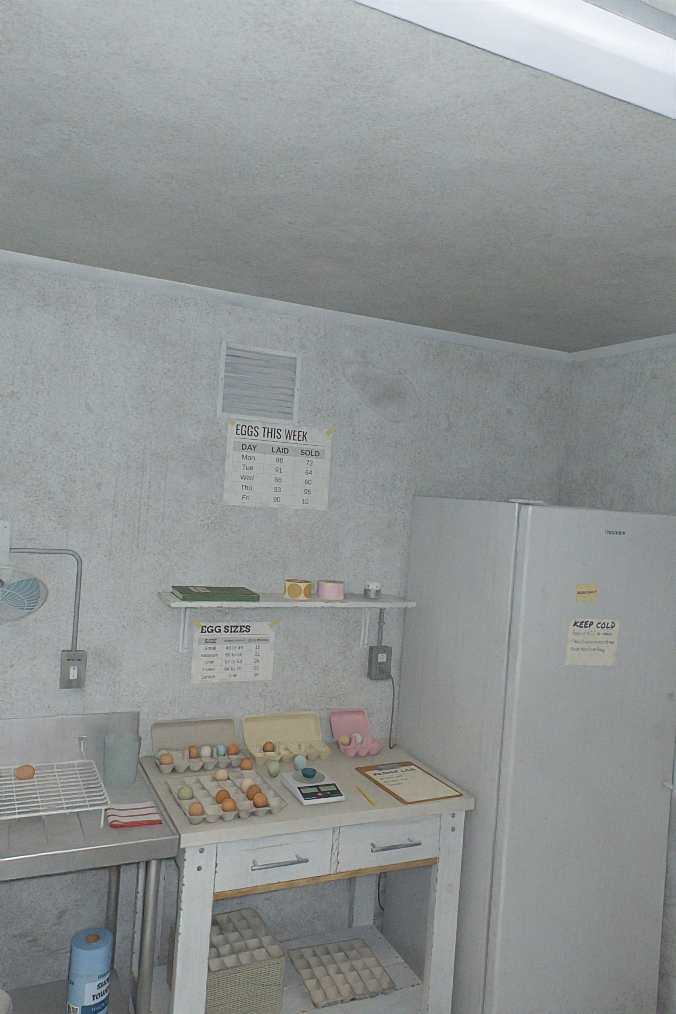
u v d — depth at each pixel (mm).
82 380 2496
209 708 2721
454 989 2572
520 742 2387
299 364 2783
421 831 2426
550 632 2419
